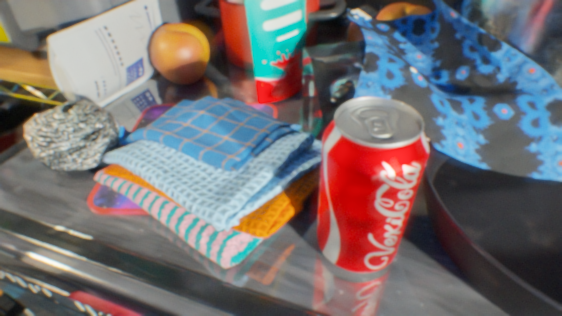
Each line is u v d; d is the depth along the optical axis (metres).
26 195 0.331
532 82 0.340
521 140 0.317
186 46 0.442
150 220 0.300
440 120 0.301
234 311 0.231
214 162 0.281
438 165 0.326
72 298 0.274
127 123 0.421
